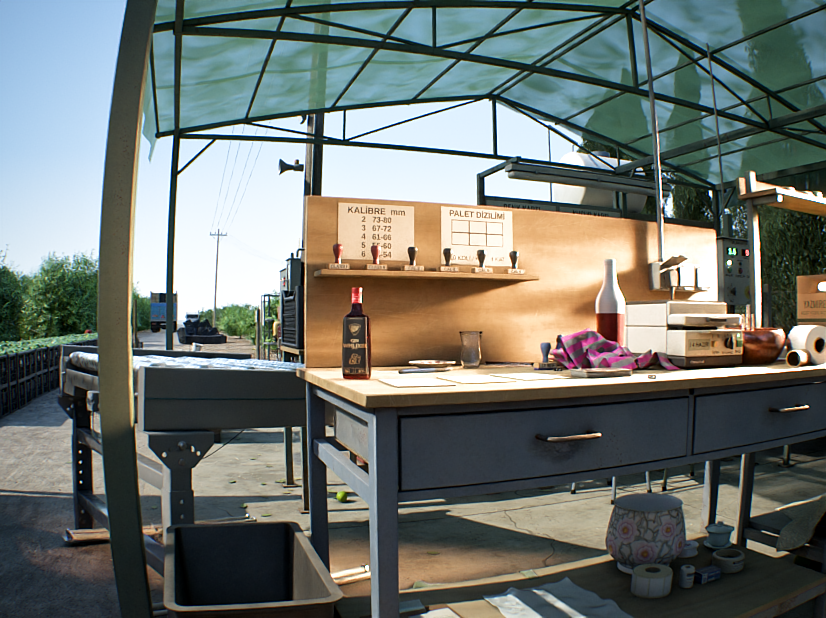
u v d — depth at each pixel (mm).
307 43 5204
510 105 8196
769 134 7226
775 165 8053
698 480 3597
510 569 2376
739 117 5909
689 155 8680
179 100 5618
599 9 5312
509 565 2420
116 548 1409
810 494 3041
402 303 1715
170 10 3936
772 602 1440
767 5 4674
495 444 1146
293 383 2006
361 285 1677
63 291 22988
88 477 2446
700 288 2006
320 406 1600
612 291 1791
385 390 1105
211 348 22486
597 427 1221
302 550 1418
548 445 1183
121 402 1423
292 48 5268
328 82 6471
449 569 2391
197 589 1498
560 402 1196
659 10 5357
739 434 1363
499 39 6032
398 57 6062
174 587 1121
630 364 1430
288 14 4384
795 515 2114
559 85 7455
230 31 4229
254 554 1557
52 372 8029
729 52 5706
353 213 1669
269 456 4480
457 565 2434
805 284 1998
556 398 1193
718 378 1304
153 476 1769
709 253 2091
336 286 1655
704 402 1320
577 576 1772
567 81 7306
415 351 1727
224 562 1529
